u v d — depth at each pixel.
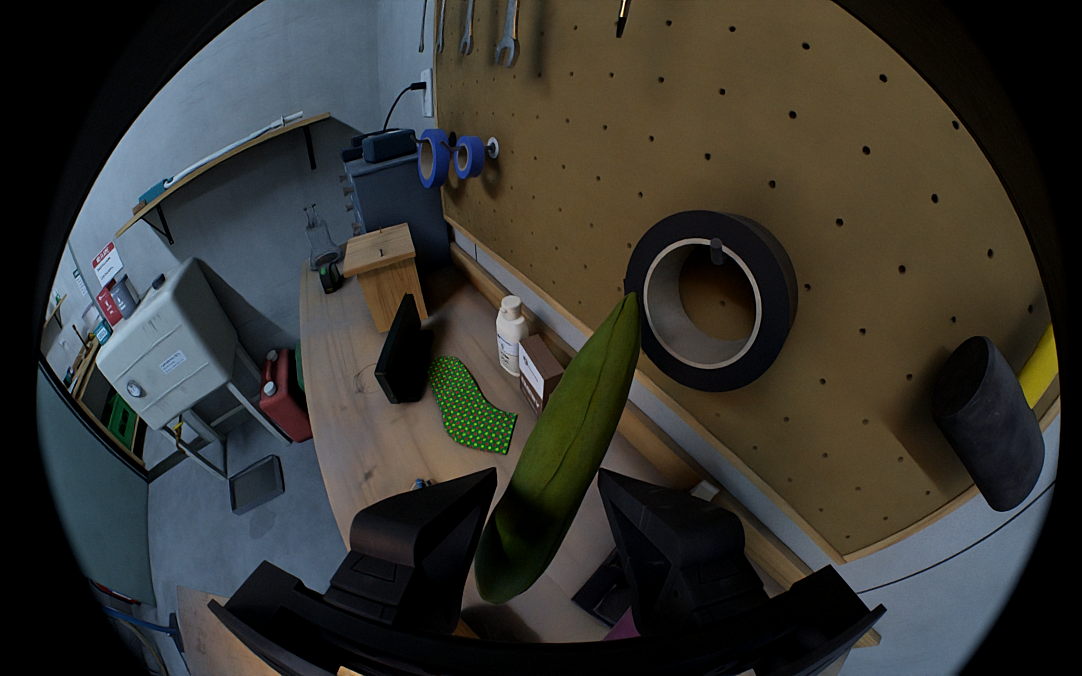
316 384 0.445
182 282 0.489
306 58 0.515
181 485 0.681
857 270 0.120
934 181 0.051
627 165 0.233
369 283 0.472
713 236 0.147
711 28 0.111
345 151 0.542
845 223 0.116
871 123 0.071
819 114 0.096
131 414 0.588
